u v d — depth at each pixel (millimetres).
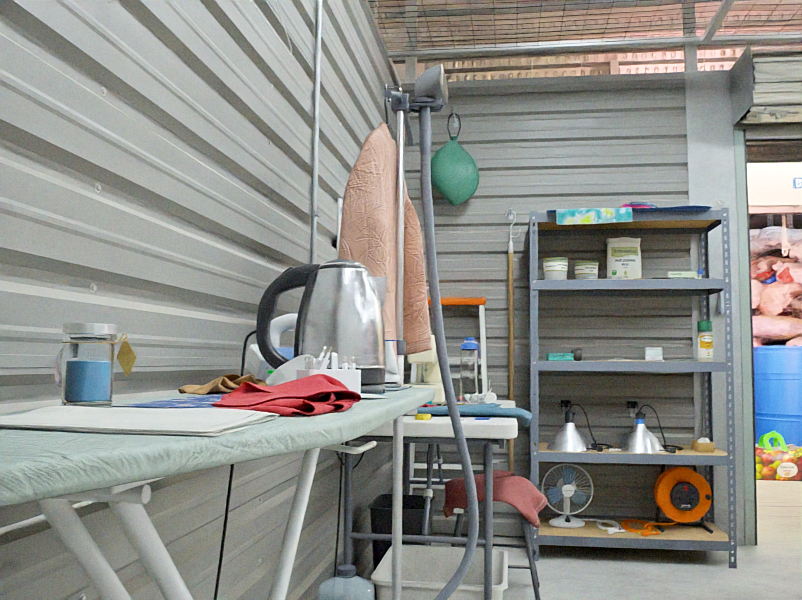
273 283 1235
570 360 3368
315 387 883
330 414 761
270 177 1798
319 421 674
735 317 3589
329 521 2369
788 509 4358
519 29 5229
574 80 3813
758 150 8117
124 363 800
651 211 3294
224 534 1328
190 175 1346
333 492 2425
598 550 3424
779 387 5825
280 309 1875
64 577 950
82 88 996
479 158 3852
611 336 3673
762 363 5968
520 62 5826
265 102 1755
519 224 3804
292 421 671
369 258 1597
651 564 3181
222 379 1144
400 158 1865
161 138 1231
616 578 2975
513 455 3654
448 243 3840
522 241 3781
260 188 1767
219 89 1516
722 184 3653
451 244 3839
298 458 2026
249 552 1639
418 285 2060
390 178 1713
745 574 3017
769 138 3645
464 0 4778
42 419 608
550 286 3335
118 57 1090
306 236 2115
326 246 2350
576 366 3287
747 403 3551
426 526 2160
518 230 3804
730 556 3115
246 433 568
